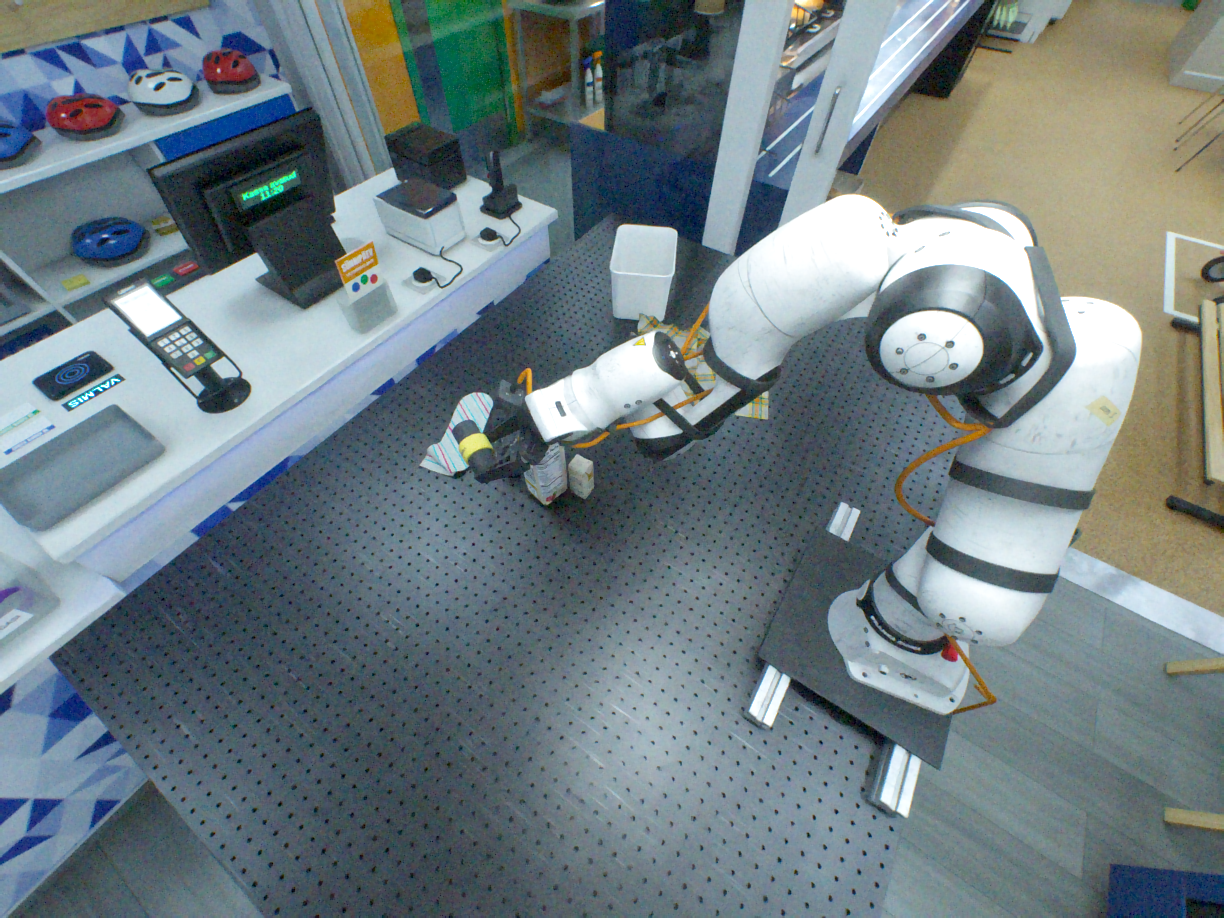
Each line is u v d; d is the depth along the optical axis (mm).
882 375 422
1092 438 412
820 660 823
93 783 1225
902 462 1118
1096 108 4414
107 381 1136
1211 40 4469
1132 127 4186
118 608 906
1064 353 375
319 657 860
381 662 857
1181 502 1994
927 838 1389
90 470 994
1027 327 363
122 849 1354
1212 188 3586
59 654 860
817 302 461
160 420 1073
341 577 945
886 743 787
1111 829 1407
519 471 697
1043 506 462
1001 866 1356
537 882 691
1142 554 1902
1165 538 1944
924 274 374
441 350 1312
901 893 1321
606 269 1531
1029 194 3509
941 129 4126
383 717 808
